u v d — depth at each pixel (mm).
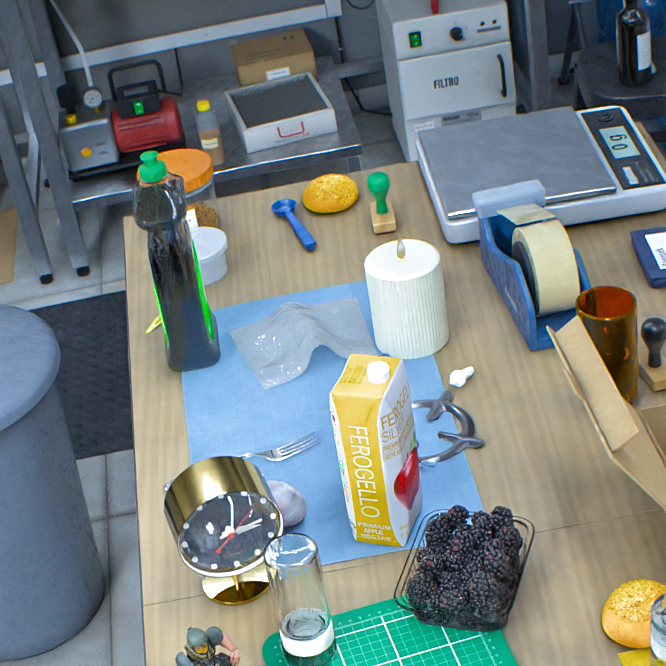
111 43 3992
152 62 3636
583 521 1515
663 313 1742
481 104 3610
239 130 3696
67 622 2813
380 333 1762
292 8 3957
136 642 2809
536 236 1685
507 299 1787
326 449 1672
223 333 1874
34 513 2620
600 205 1879
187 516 1434
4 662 2836
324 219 2031
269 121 3647
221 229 2062
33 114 3477
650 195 1871
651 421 1532
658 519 1497
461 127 2047
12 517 2595
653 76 3108
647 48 3024
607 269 1828
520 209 1782
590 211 1884
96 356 3510
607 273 1821
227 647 1373
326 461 1657
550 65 4099
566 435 1616
